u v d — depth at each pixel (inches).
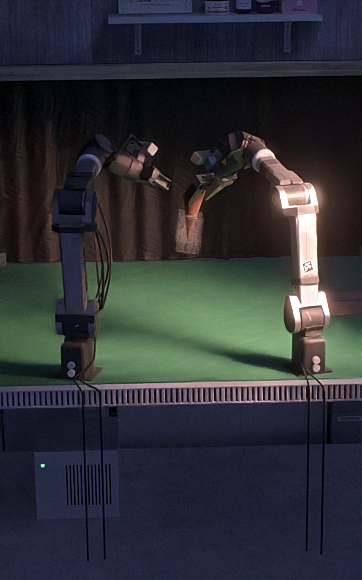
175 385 122.69
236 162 132.41
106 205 162.87
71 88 158.54
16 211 162.14
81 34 184.91
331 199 163.29
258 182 162.75
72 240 120.28
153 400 122.57
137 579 136.71
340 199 163.50
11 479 160.52
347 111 160.28
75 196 120.70
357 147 161.54
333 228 164.47
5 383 123.35
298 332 125.17
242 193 162.64
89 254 163.73
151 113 159.60
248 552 142.05
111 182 162.03
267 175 127.15
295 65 156.40
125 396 122.37
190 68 156.10
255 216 163.74
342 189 163.08
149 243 163.65
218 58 186.48
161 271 159.45
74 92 158.59
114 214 163.02
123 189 161.91
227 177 133.96
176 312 143.73
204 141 160.95
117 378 124.29
